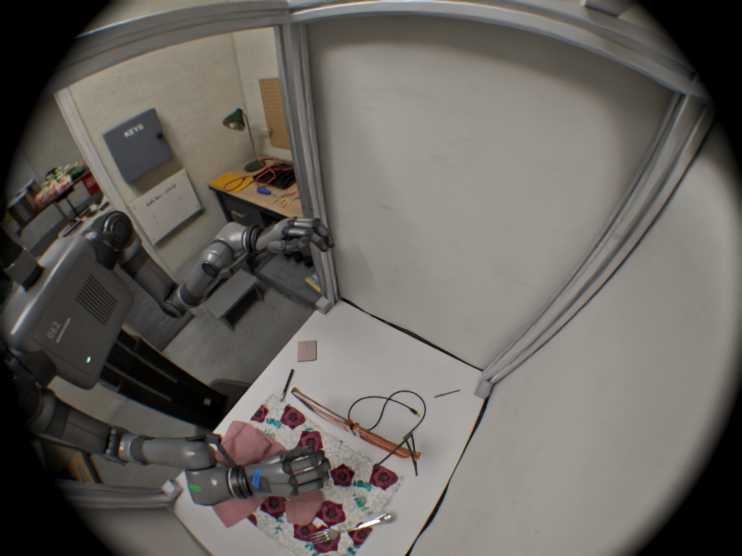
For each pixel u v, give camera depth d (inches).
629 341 7.73
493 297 20.06
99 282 15.02
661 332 5.87
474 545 9.43
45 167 92.27
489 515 10.59
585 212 11.48
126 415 47.56
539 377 16.07
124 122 30.27
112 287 16.56
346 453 22.11
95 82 22.00
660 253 7.26
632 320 8.10
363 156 17.59
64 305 11.26
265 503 18.09
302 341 30.04
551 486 7.71
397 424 24.28
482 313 22.04
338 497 19.17
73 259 12.19
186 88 39.36
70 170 82.63
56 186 70.56
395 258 23.50
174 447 13.07
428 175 16.10
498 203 14.73
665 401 4.49
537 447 10.93
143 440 14.26
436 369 28.28
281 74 13.56
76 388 35.19
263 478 13.24
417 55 10.82
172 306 24.12
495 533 8.75
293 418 24.18
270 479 13.20
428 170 15.84
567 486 6.78
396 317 30.72
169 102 37.82
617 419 6.39
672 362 4.83
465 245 18.44
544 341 17.28
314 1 9.02
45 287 9.66
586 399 9.05
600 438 6.74
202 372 59.64
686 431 3.17
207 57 38.95
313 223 19.03
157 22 5.28
